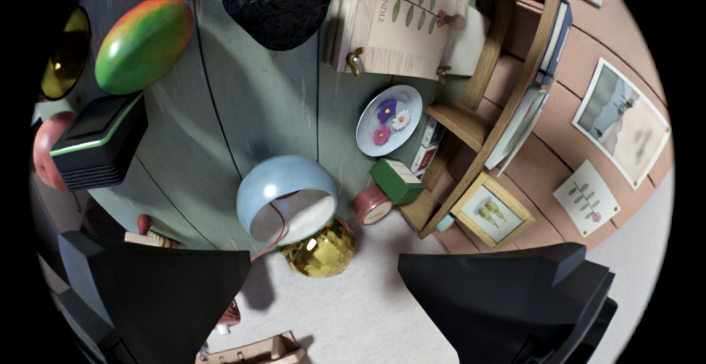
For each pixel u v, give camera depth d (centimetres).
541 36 12.2
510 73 28.2
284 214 30.7
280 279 51.8
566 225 24.1
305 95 22.0
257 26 9.6
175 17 6.2
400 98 29.5
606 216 14.8
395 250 62.5
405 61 20.9
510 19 21.2
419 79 29.3
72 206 19.8
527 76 16.5
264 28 9.8
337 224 33.2
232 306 28.3
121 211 15.0
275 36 10.9
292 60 18.1
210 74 14.3
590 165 17.7
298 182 20.2
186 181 20.1
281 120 22.7
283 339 38.5
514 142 30.4
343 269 32.5
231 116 18.7
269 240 25.4
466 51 28.1
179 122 15.3
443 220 43.0
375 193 44.1
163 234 22.3
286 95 20.7
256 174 20.1
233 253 6.9
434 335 42.6
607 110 11.9
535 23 18.2
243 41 14.0
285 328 41.8
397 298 51.1
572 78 16.7
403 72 22.0
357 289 52.5
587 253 18.6
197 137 17.7
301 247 29.3
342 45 16.1
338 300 49.7
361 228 67.4
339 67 17.7
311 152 29.1
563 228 24.8
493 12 23.1
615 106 10.1
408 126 35.3
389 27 16.6
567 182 22.9
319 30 17.1
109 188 12.3
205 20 10.5
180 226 23.7
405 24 17.0
